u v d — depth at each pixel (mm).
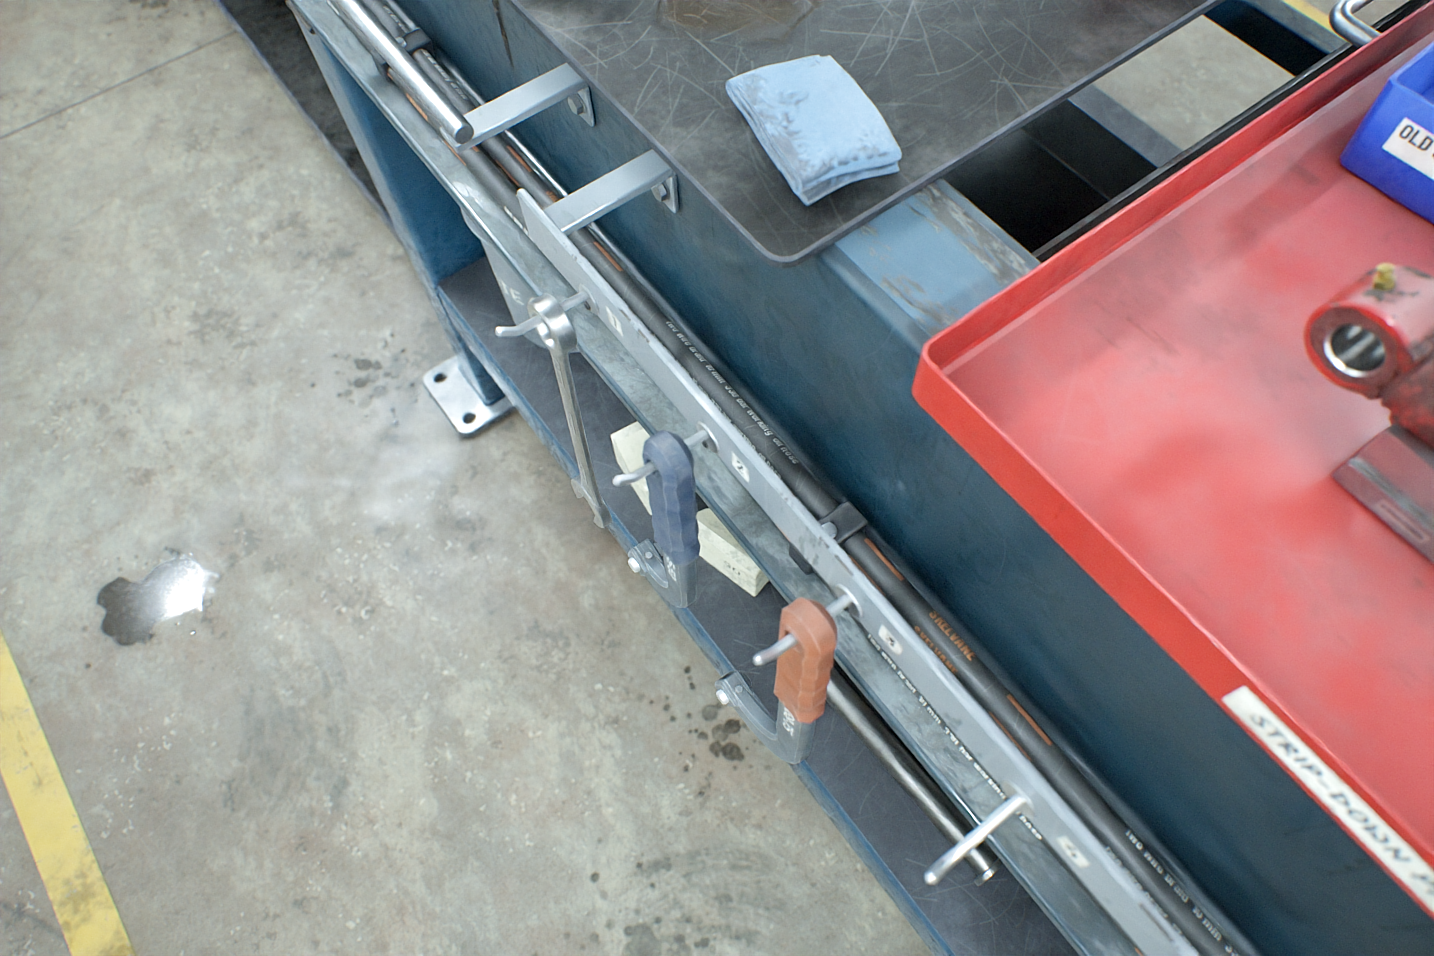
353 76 965
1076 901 600
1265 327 519
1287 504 472
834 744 1054
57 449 1649
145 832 1360
